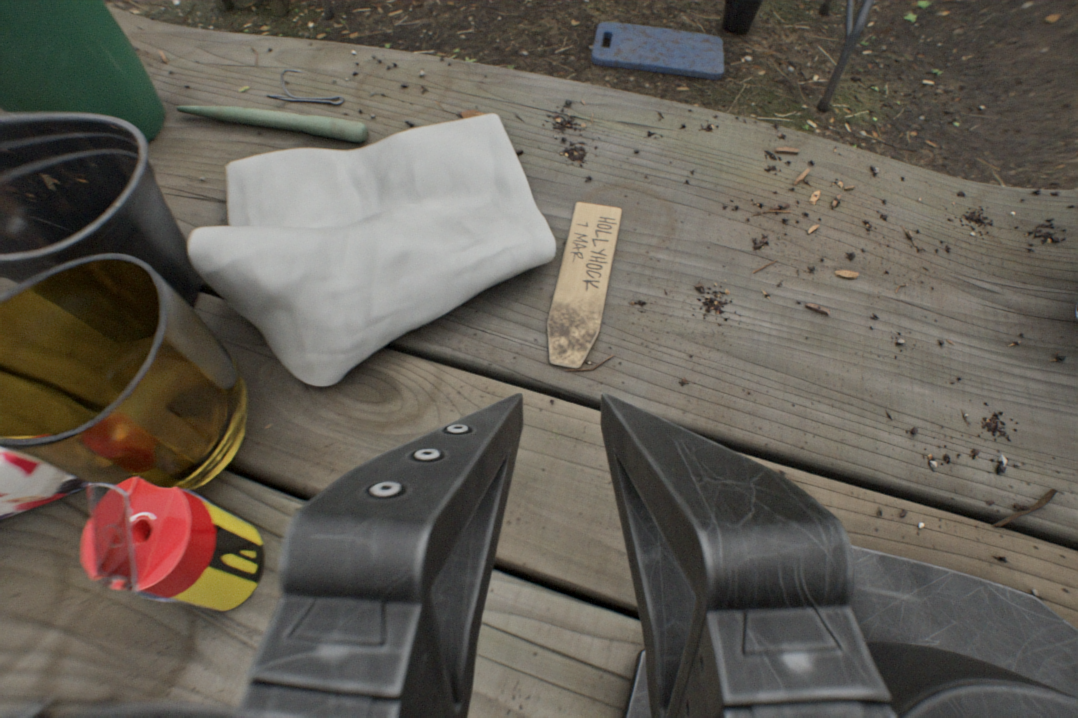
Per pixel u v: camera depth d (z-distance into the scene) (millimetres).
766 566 67
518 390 260
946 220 308
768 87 1614
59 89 296
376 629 68
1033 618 199
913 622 198
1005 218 308
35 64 286
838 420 249
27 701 201
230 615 213
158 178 334
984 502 228
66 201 257
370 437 249
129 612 213
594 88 363
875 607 201
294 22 1838
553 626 211
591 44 1717
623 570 221
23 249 244
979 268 290
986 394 253
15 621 213
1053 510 227
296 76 379
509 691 201
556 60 1673
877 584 206
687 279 288
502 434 119
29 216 247
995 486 232
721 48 1665
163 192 328
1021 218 308
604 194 318
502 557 225
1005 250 296
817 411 252
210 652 206
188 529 172
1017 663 193
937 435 244
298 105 362
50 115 235
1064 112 1537
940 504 233
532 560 223
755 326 274
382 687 61
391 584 70
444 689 84
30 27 278
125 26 423
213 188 327
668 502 84
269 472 243
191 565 174
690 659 75
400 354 270
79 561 223
